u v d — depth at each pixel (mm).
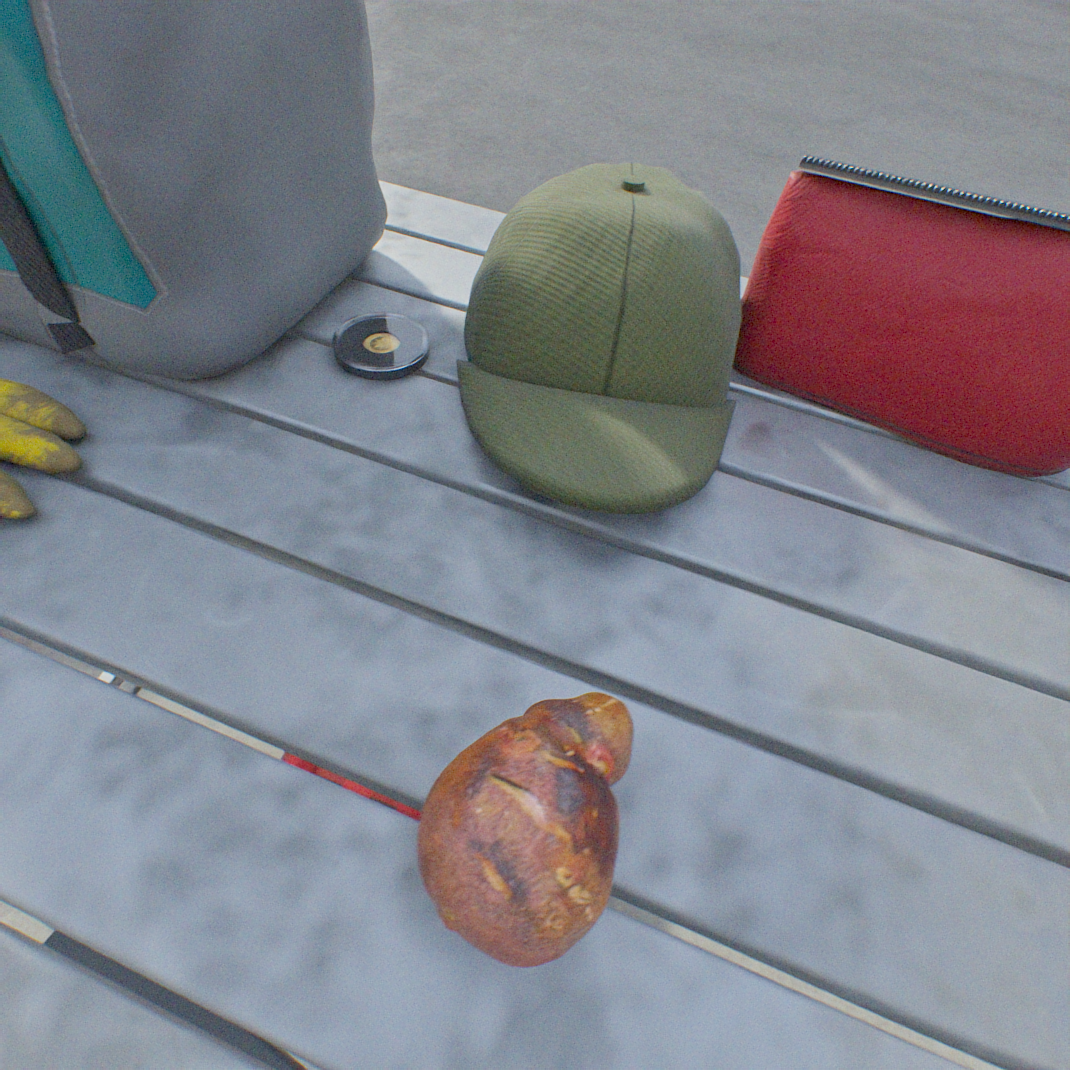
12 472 277
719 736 228
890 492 317
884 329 311
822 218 303
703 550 283
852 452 334
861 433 345
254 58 267
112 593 244
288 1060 250
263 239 303
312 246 337
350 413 320
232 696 222
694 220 293
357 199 355
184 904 182
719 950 740
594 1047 169
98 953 266
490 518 284
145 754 207
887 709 240
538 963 157
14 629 241
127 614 239
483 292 317
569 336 290
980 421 313
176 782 203
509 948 154
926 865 206
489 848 156
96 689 220
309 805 202
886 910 196
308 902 185
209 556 258
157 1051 162
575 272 285
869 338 317
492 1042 168
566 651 245
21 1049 160
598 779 179
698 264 284
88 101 213
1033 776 228
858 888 200
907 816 215
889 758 228
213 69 247
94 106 215
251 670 229
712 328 294
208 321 293
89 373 323
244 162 278
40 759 204
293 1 277
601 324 283
